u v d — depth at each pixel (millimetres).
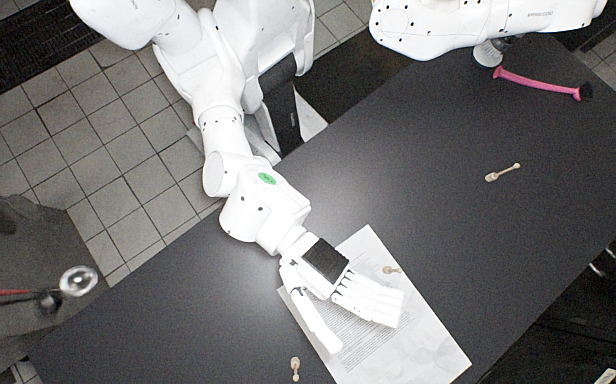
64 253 1328
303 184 795
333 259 417
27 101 1693
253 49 556
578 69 898
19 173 1595
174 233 1542
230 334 706
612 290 987
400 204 789
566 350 836
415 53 558
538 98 872
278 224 394
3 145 1629
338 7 1892
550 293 745
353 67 1791
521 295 743
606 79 1817
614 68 1836
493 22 510
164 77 1748
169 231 1544
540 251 769
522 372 868
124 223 1548
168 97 1719
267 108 800
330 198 788
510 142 838
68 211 1555
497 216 788
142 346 696
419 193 797
